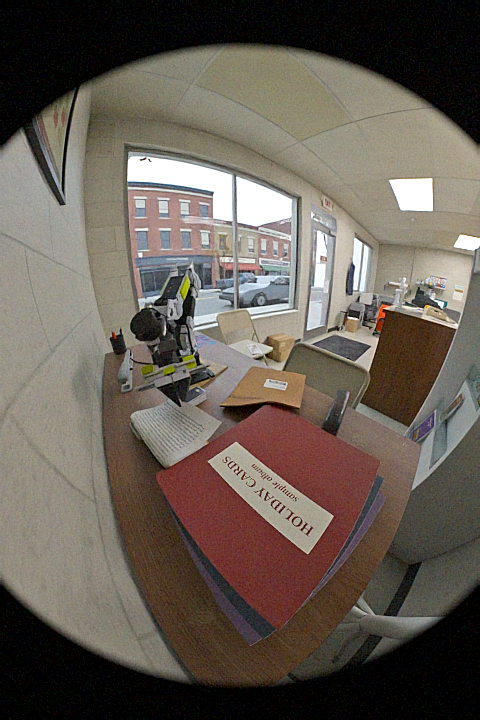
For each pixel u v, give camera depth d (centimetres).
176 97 46.3
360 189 170.3
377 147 79.7
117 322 127.4
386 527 18.4
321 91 37.9
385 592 31.1
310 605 11.1
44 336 22.1
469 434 25.3
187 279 52.9
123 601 8.8
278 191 173.4
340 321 360.9
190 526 18.9
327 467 26.6
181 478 25.7
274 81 35.9
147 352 88.5
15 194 8.7
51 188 20.6
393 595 28.3
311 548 15.6
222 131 91.9
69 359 33.2
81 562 8.7
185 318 58.4
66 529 10.1
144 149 79.9
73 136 23.9
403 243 361.6
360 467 25.4
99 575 9.4
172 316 43.6
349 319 367.6
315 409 47.8
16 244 12.5
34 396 15.5
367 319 514.4
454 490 27.7
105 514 20.1
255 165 133.7
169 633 7.6
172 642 6.5
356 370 67.1
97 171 67.8
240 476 26.4
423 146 50.8
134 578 14.2
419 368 105.2
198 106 58.9
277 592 11.3
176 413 42.0
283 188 170.4
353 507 19.6
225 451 31.0
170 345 36.7
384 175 119.4
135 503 24.6
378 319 328.8
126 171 83.3
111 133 55.1
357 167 122.7
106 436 38.2
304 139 96.9
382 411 139.5
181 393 41.8
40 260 21.4
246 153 121.6
